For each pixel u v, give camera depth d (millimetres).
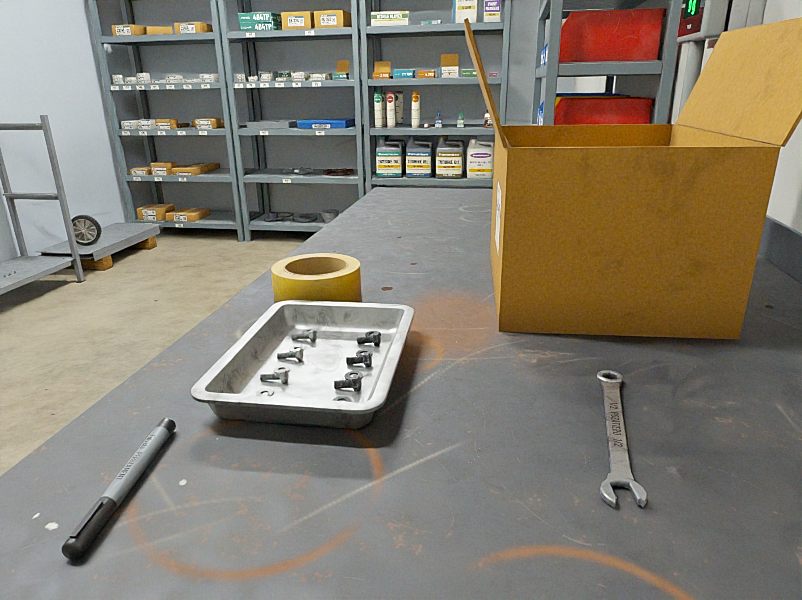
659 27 1493
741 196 552
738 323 597
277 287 684
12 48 3518
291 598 309
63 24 3903
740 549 336
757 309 679
